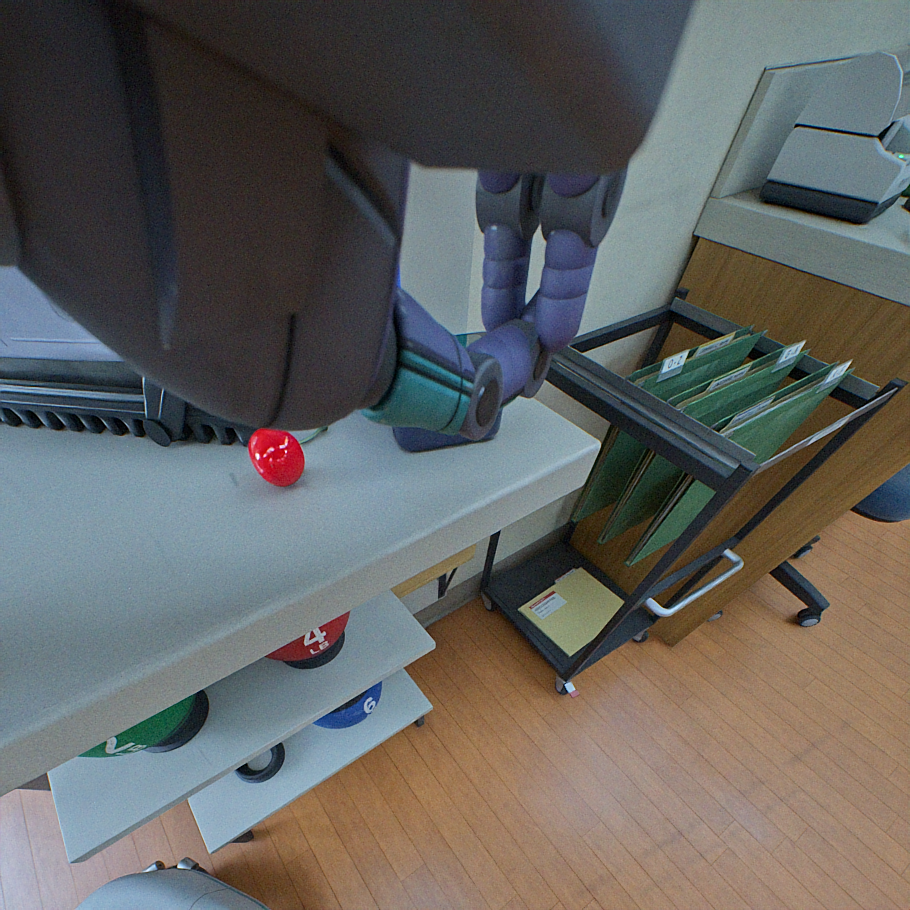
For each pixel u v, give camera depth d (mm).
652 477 556
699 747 934
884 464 563
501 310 72
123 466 169
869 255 479
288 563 142
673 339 690
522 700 992
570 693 938
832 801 875
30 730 112
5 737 110
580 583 1040
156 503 157
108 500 158
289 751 800
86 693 117
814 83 506
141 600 134
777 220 523
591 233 57
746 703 989
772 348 538
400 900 782
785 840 836
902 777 901
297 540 147
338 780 895
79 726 121
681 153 491
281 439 143
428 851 825
